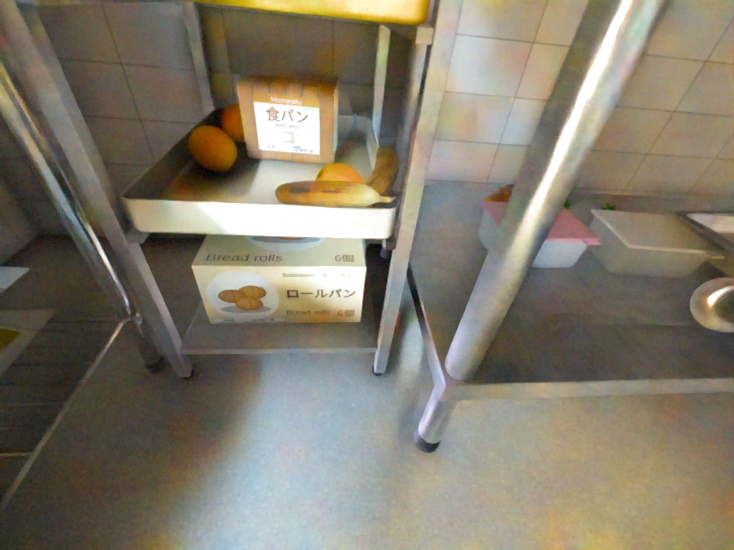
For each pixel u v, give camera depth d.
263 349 0.534
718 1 0.636
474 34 0.638
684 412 0.606
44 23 0.576
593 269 0.586
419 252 0.579
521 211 0.248
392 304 0.484
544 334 0.453
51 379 0.547
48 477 0.442
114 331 0.465
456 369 0.376
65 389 0.536
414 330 0.701
